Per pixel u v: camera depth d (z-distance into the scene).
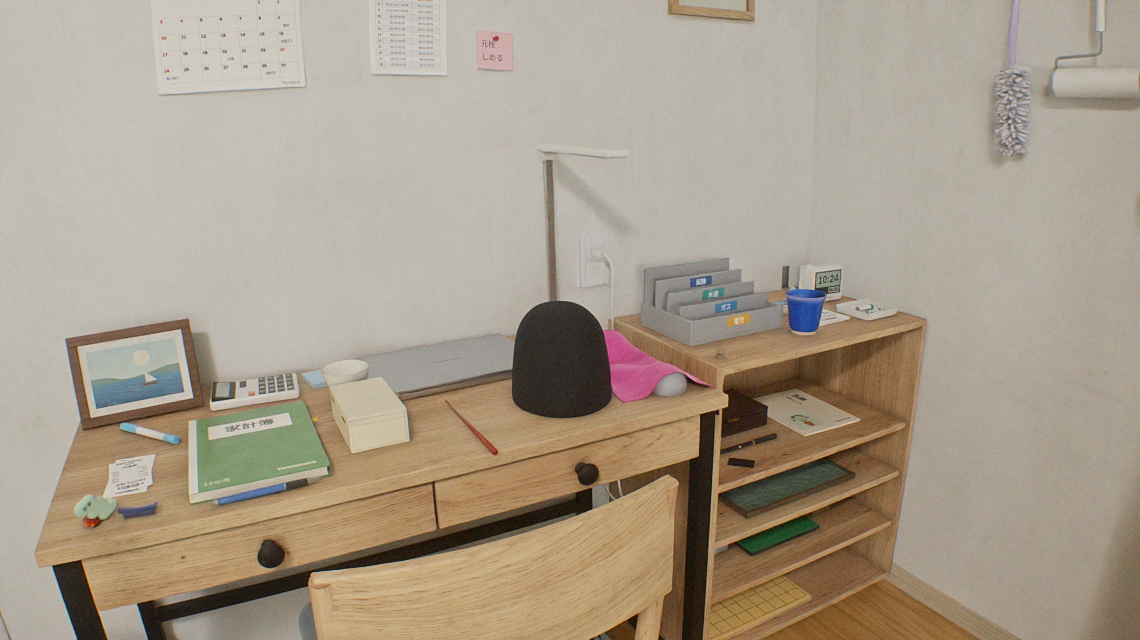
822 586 1.710
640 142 1.570
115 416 1.091
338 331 1.358
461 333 1.480
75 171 1.080
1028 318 1.359
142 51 1.085
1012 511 1.440
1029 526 1.405
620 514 0.743
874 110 1.624
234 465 0.922
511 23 1.371
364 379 1.168
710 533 1.393
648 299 1.563
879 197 1.655
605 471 1.103
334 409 1.089
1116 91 1.078
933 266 1.550
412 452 0.994
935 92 1.468
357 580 0.630
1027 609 1.422
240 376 1.290
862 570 1.762
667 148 1.607
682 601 1.517
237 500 0.857
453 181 1.395
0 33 0.973
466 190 1.412
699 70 1.597
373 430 0.999
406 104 1.316
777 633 1.619
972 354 1.490
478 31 1.344
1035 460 1.380
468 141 1.390
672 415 1.124
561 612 0.727
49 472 1.160
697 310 1.466
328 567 1.413
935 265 1.545
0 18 0.967
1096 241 1.208
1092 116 1.173
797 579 1.744
